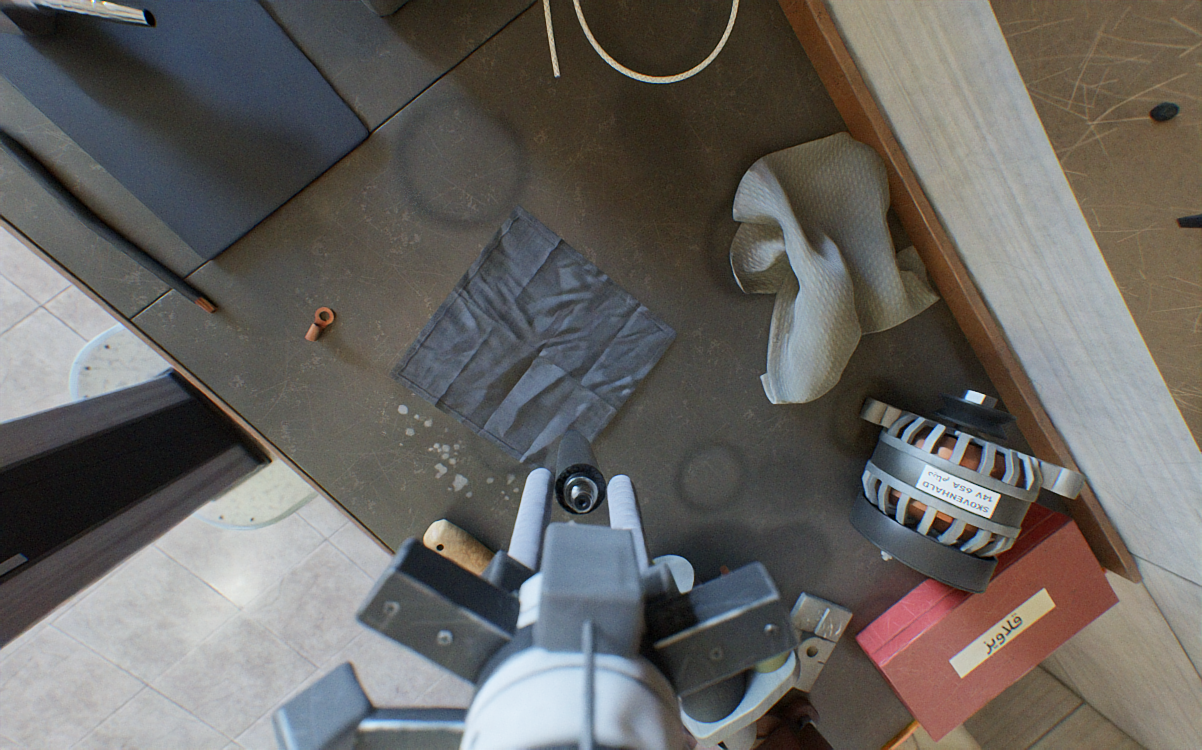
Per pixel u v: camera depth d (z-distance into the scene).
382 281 0.391
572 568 0.141
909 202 0.433
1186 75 0.230
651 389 0.448
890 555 0.421
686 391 0.455
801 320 0.406
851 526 0.516
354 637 1.346
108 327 1.109
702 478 0.474
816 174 0.433
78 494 0.654
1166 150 0.253
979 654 0.522
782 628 0.151
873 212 0.424
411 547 0.152
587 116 0.395
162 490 0.752
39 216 0.346
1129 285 0.313
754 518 0.493
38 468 0.635
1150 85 0.241
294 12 0.348
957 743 0.869
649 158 0.410
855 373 0.483
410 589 0.141
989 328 0.465
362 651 1.358
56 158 0.341
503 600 0.158
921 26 0.344
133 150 0.344
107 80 0.335
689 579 0.431
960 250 0.452
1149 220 0.280
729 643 0.151
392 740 0.151
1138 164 0.266
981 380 0.511
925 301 0.461
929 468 0.408
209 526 1.225
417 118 0.374
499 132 0.386
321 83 0.355
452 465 0.429
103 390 0.900
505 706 0.125
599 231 0.414
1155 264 0.293
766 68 0.413
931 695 0.521
